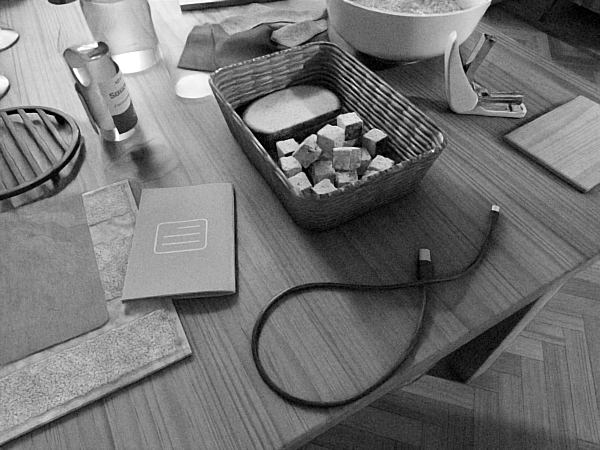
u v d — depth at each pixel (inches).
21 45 28.36
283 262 16.98
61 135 22.19
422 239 17.74
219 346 14.69
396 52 23.80
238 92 21.95
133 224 18.02
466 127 22.64
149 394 13.64
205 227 17.59
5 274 16.35
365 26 23.08
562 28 92.91
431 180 20.02
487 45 20.42
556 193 19.47
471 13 22.32
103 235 17.66
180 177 20.15
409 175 17.44
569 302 49.03
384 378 13.80
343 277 16.52
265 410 13.33
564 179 19.87
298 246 17.50
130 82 25.45
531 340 46.01
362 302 15.81
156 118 23.14
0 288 15.95
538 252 17.30
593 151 20.84
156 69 26.41
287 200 17.07
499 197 19.31
